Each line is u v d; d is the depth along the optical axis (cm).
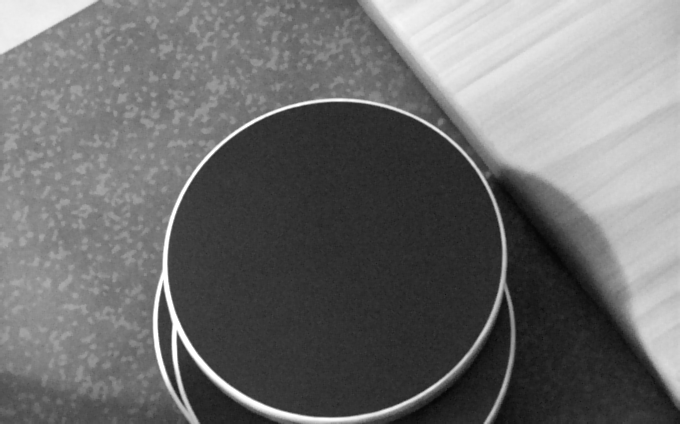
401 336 39.3
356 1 48.9
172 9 49.2
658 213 43.4
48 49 48.9
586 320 44.1
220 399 39.9
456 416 39.3
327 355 39.2
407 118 41.9
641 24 45.9
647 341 42.0
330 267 40.2
